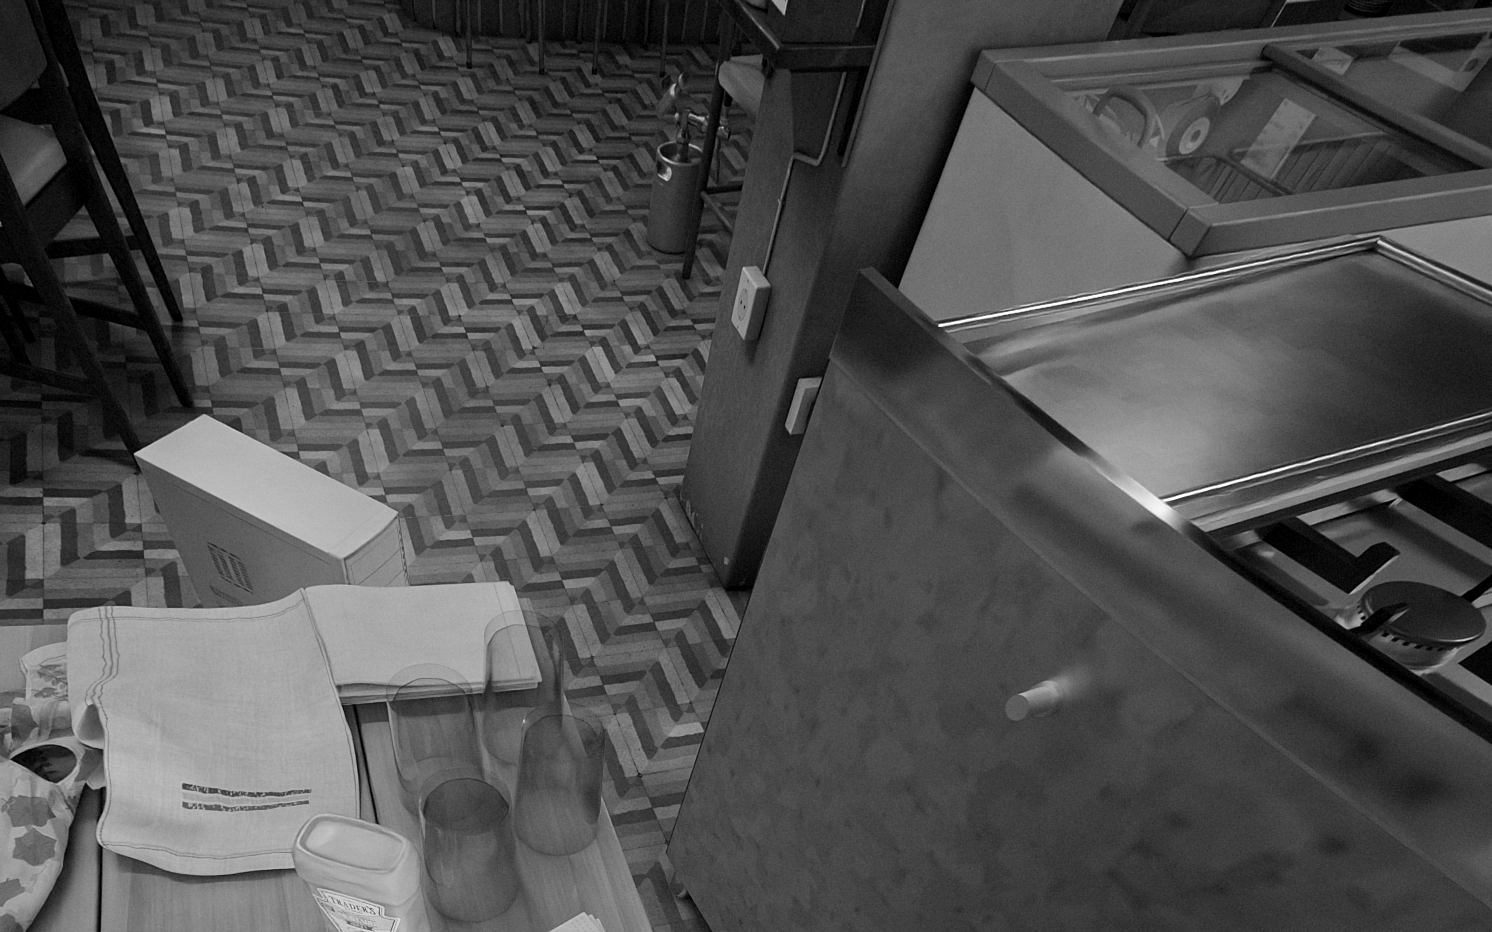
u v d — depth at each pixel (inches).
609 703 70.28
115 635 26.54
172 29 132.87
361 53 138.13
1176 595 21.54
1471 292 32.74
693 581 80.50
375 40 141.39
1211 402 28.31
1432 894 19.09
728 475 75.42
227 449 59.38
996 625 26.26
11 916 20.72
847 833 36.28
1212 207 41.72
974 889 30.40
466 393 93.99
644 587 79.31
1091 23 53.34
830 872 38.45
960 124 53.55
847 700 33.59
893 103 53.03
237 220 107.17
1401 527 27.05
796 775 38.55
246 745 24.99
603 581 79.23
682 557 82.37
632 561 81.28
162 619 27.54
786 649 36.39
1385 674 18.61
